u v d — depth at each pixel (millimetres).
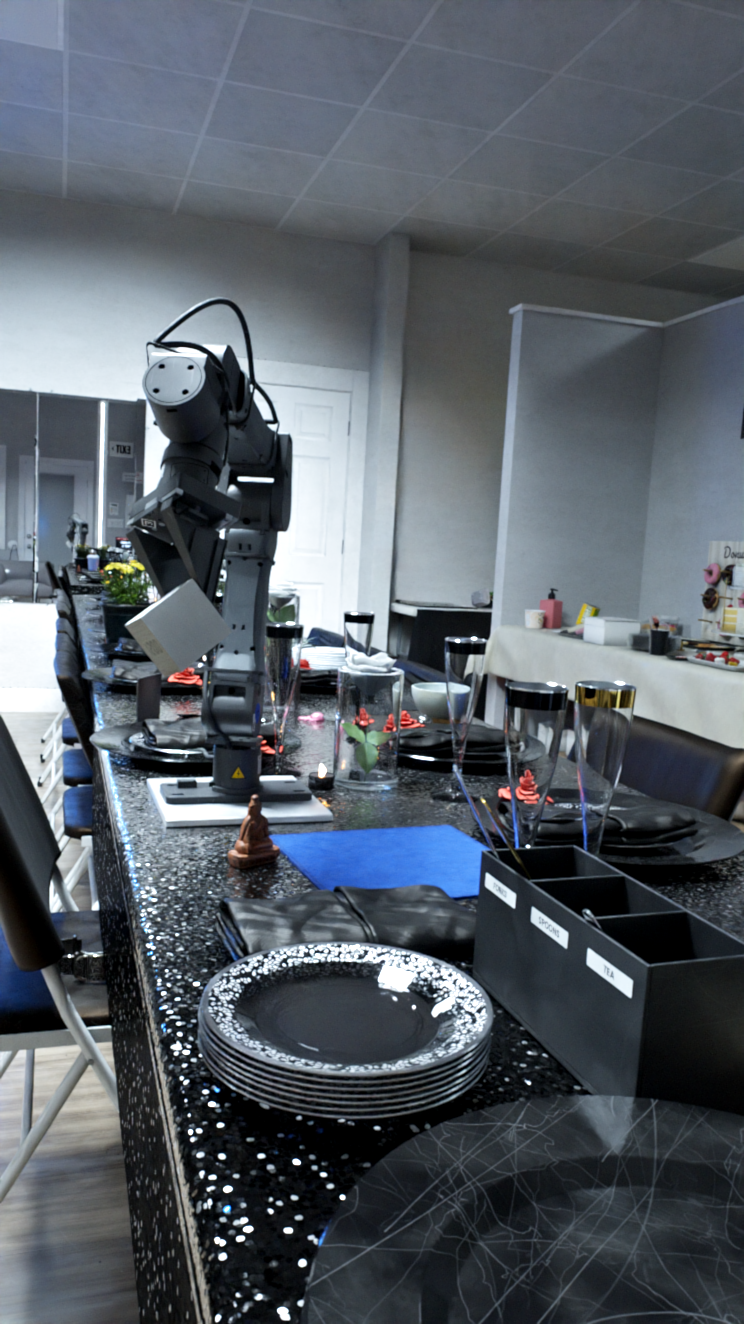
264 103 4290
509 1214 492
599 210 5369
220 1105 600
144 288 5850
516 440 4625
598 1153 530
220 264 5958
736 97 3994
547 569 4757
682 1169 524
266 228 5997
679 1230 487
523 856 801
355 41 3721
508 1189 502
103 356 5833
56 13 3616
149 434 5966
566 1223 488
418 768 1564
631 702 935
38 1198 1630
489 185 5096
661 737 1757
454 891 999
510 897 742
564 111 4205
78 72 4098
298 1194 522
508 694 905
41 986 1402
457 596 6682
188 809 1213
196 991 749
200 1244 488
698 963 592
